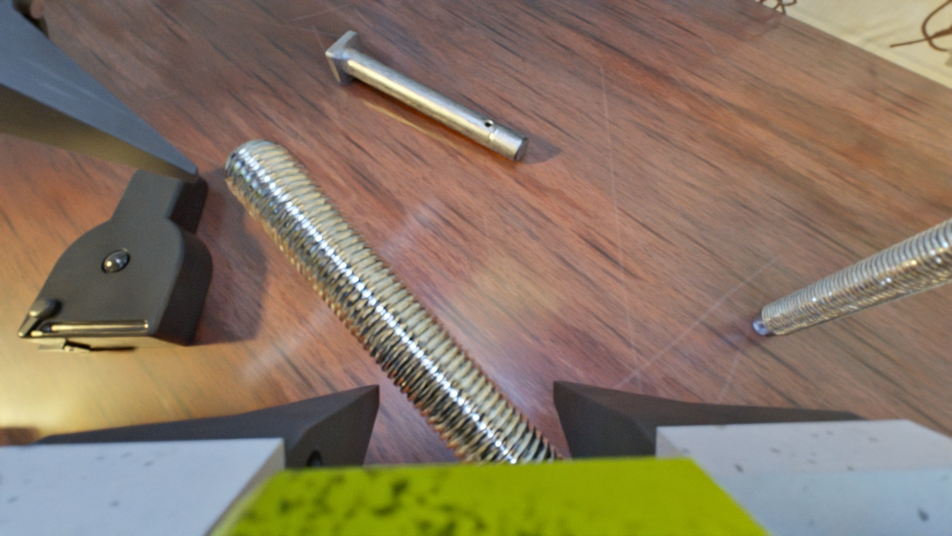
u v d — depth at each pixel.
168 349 0.249
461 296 0.258
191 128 0.322
